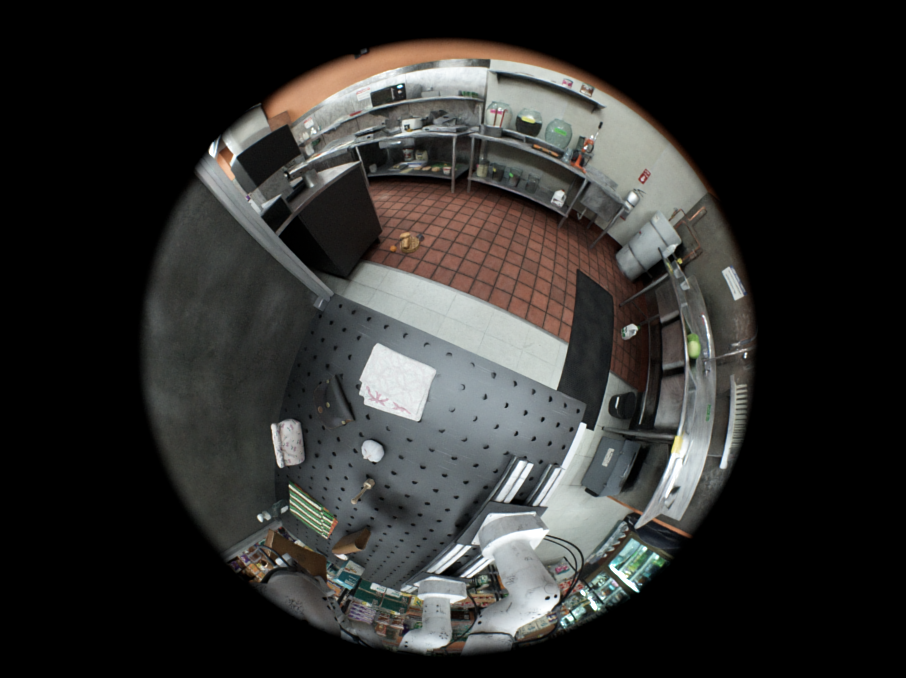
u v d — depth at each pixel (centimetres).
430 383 37.3
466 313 132.5
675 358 47.3
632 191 55.9
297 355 39.2
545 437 35.3
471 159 117.3
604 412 114.6
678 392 37.6
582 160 67.6
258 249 15.7
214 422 9.8
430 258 143.4
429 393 37.7
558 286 139.6
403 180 180.8
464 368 38.9
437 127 78.4
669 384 49.0
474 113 66.6
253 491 16.1
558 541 79.5
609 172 62.1
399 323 41.0
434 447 35.2
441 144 132.6
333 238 92.1
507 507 27.4
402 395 36.9
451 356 40.6
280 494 27.4
